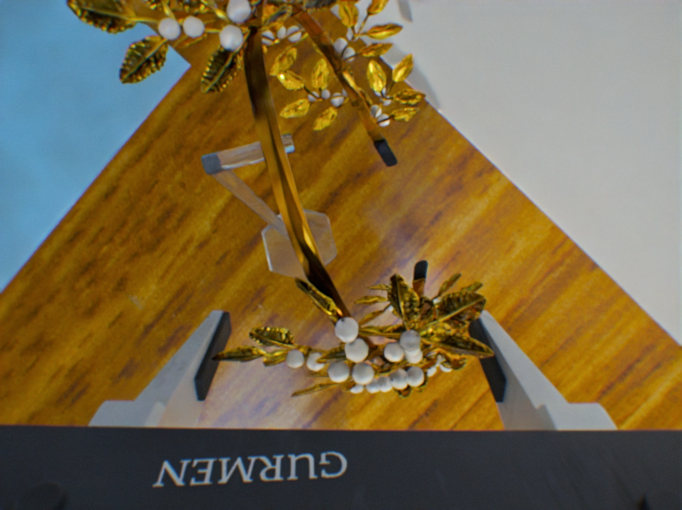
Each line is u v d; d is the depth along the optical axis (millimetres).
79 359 427
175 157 407
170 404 104
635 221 281
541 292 412
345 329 112
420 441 75
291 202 112
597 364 417
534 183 364
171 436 76
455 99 345
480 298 97
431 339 112
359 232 410
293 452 73
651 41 157
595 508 63
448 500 65
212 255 415
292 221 113
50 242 417
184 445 75
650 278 339
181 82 401
